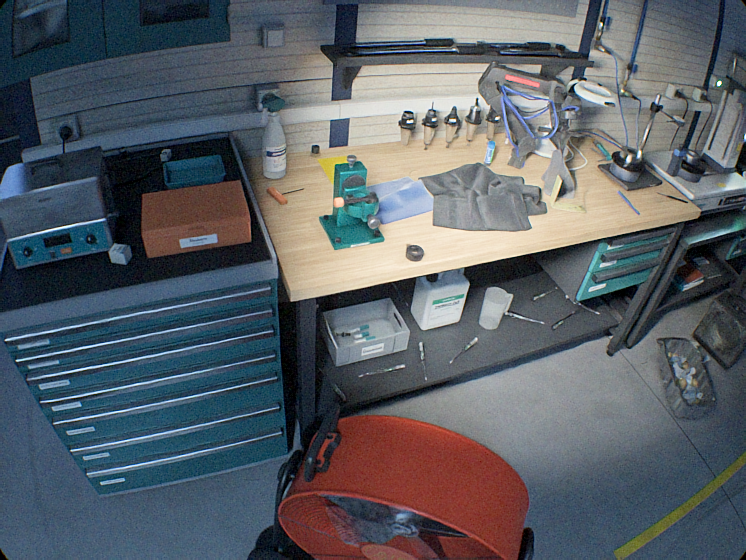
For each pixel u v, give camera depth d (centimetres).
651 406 220.1
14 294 105.2
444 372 203.2
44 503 157.9
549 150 200.3
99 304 110.1
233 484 179.1
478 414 212.7
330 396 190.1
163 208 121.5
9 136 369.6
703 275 268.7
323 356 204.3
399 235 151.0
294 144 190.8
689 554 160.7
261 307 129.4
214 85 164.2
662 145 272.4
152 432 144.3
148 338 119.4
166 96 159.8
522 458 197.4
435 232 153.7
